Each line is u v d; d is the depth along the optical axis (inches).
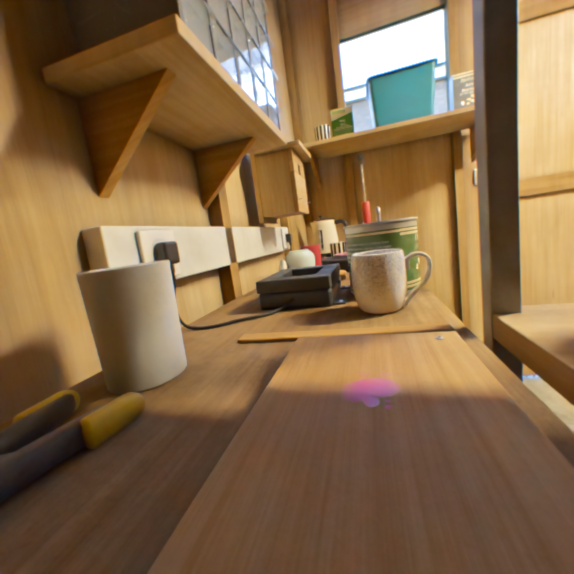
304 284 21.09
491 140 11.52
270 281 21.77
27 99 13.71
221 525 4.64
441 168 63.83
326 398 7.88
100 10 13.82
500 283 12.32
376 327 14.54
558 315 11.47
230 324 19.67
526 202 60.90
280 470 5.59
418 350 10.05
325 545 4.14
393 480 5.04
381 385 8.11
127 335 10.87
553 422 6.93
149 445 8.03
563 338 9.48
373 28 62.66
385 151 66.21
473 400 6.92
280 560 4.02
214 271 28.77
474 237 64.47
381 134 55.91
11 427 8.36
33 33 14.28
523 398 7.93
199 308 25.70
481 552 3.82
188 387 11.23
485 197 12.10
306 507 4.75
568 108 56.59
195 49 13.39
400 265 16.79
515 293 12.23
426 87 51.33
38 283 13.38
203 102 18.19
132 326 10.90
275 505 4.86
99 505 6.27
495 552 3.81
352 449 5.89
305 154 38.72
